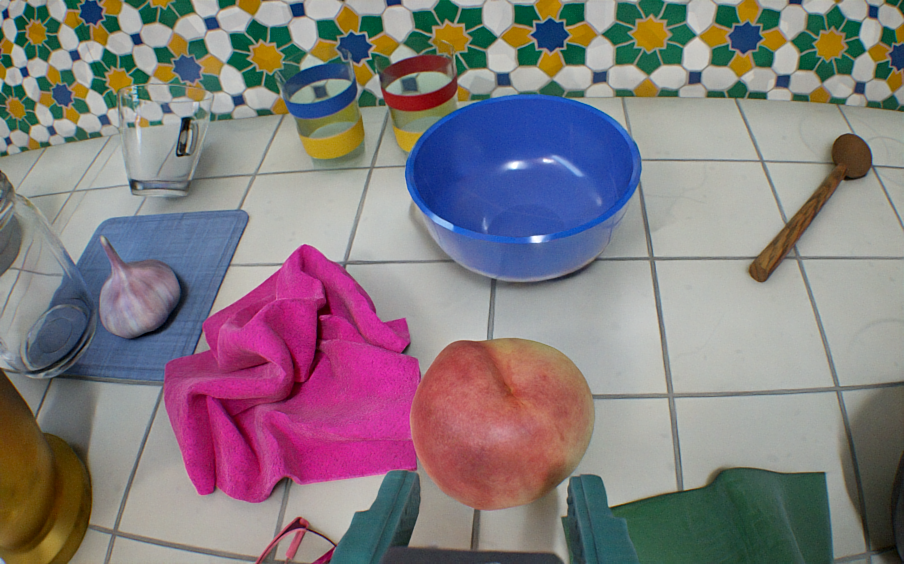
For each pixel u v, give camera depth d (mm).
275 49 512
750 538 259
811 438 302
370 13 483
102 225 487
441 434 261
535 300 386
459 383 264
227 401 337
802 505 277
